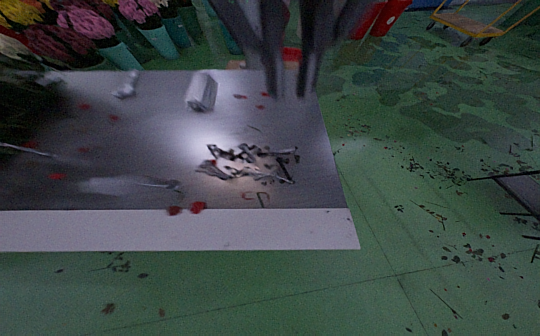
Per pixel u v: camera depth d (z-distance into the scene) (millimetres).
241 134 313
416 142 1304
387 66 1970
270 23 76
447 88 1712
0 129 291
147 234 213
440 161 1202
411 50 2204
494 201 1031
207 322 727
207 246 205
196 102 326
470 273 824
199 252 880
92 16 1287
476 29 2116
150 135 312
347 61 2042
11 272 833
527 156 1224
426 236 920
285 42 2361
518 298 769
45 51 1083
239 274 825
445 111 1510
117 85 407
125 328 718
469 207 1011
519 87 1717
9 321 732
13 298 776
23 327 721
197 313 744
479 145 1284
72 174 265
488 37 2175
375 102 1587
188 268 840
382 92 1678
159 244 206
